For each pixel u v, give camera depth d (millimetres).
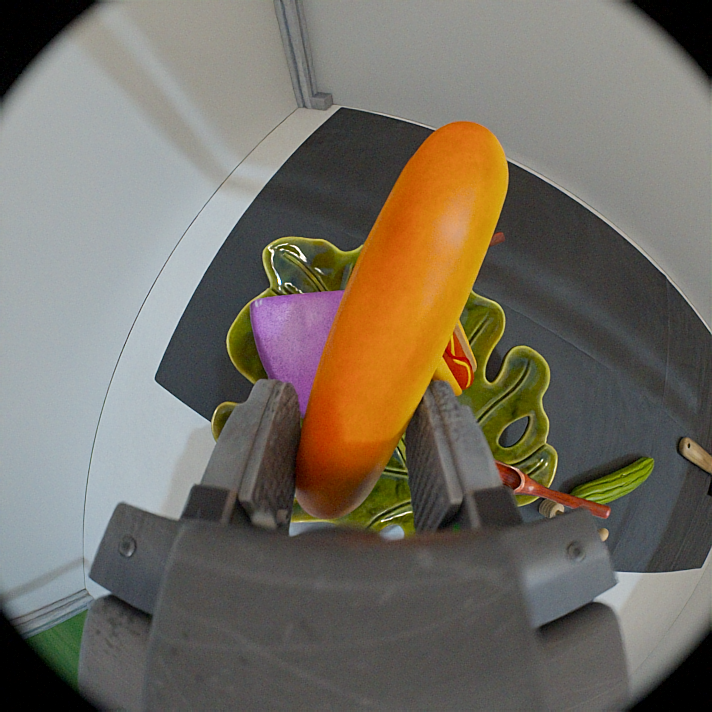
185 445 276
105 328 258
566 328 288
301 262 250
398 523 231
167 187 256
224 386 287
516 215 318
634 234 302
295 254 246
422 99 309
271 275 246
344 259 257
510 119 273
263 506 56
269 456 65
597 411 268
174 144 224
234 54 190
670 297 293
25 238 103
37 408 167
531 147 300
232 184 341
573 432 266
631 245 311
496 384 248
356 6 164
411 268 63
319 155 344
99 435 279
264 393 79
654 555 209
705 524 193
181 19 87
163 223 283
